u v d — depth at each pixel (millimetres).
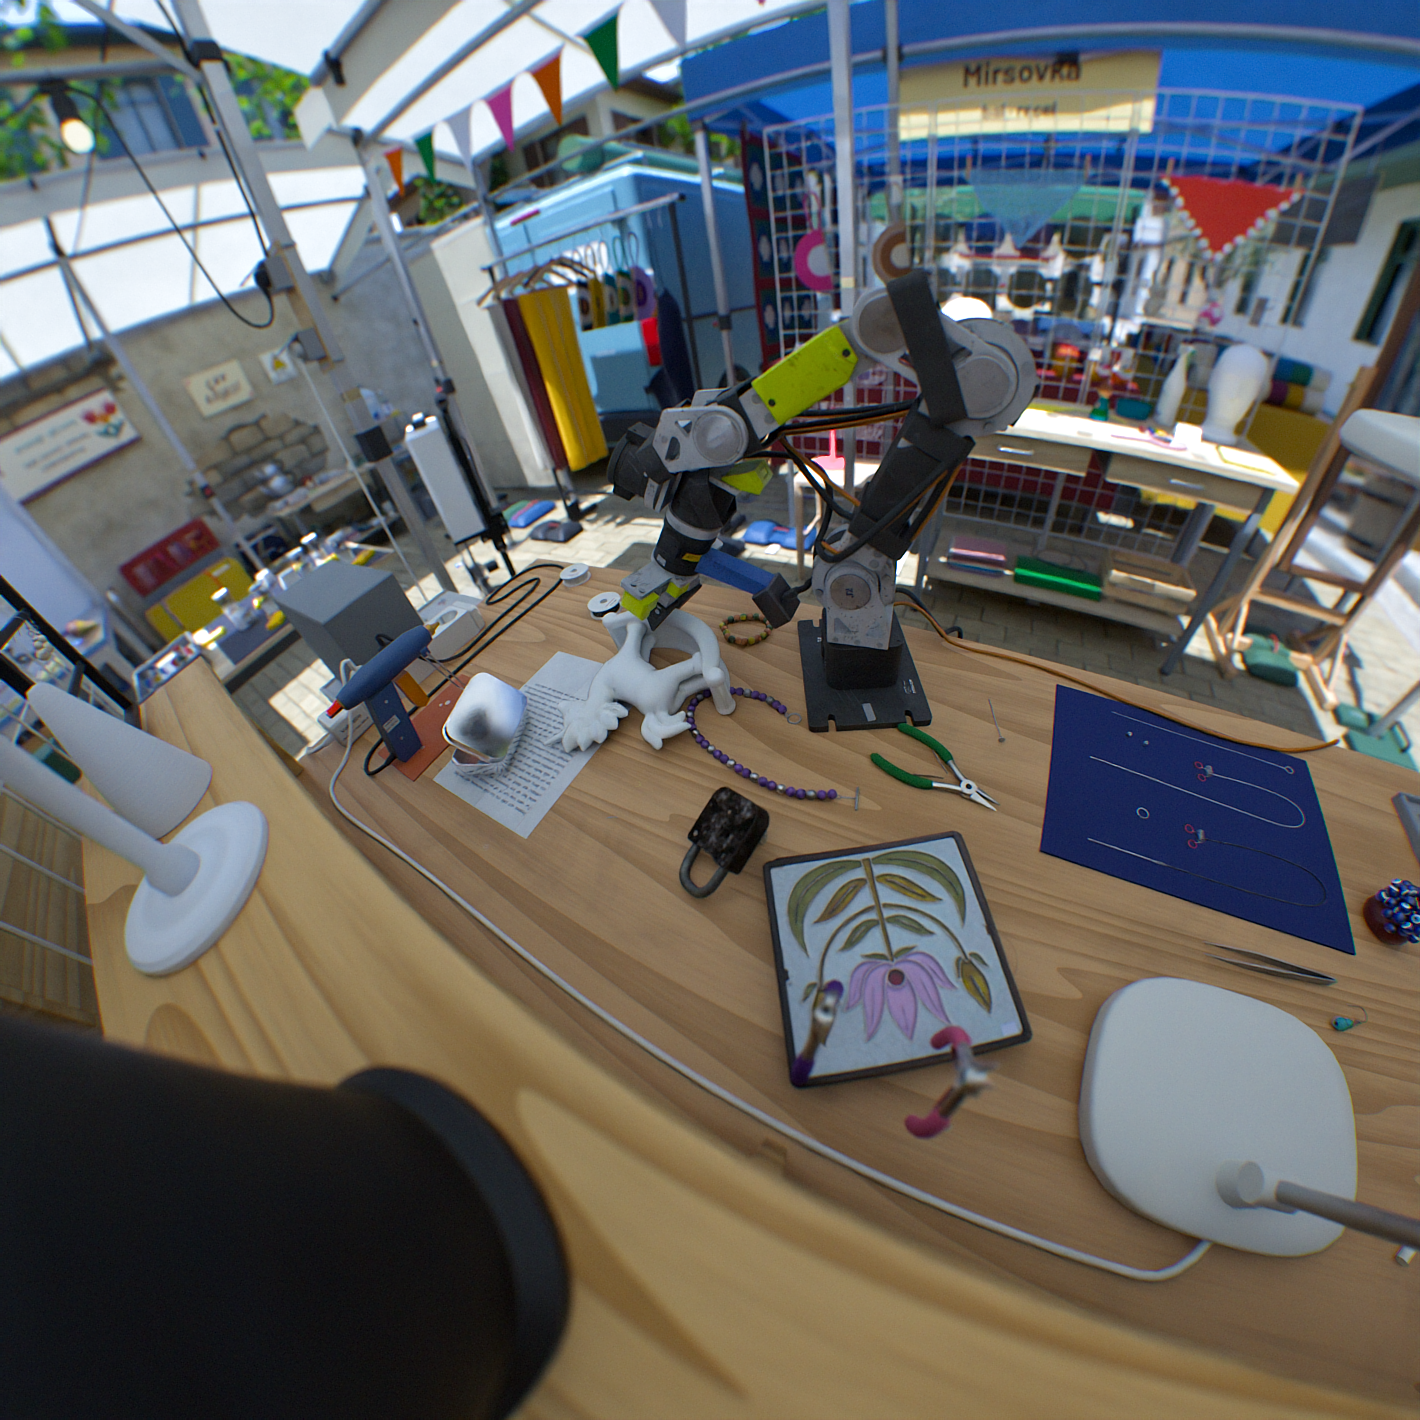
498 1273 79
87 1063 56
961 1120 236
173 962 155
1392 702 1106
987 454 1257
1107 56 750
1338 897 256
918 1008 270
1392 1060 172
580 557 2490
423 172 1481
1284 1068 183
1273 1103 173
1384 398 703
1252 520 947
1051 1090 236
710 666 471
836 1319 79
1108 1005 250
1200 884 298
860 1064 253
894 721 460
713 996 316
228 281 1887
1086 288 2619
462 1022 145
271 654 1016
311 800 233
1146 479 1055
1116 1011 242
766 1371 72
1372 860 266
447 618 686
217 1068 84
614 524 2743
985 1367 65
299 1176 69
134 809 206
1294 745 363
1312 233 1208
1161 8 578
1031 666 498
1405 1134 142
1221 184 716
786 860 358
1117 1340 61
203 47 333
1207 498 988
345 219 2047
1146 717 421
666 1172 110
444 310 2347
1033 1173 205
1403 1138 141
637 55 1088
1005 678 491
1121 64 748
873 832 391
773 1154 198
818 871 349
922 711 463
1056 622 1654
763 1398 67
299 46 590
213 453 2324
